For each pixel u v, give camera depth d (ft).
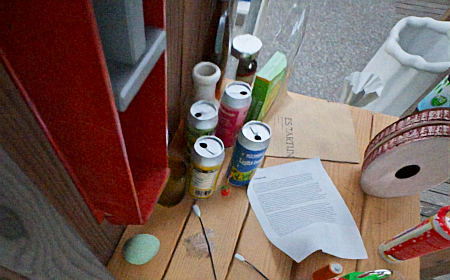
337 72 6.375
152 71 0.688
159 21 0.574
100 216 1.084
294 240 1.315
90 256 0.807
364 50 6.710
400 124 1.296
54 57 0.437
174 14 1.133
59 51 0.423
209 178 1.338
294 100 1.866
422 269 3.095
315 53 6.695
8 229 0.444
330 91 6.101
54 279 0.648
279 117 1.794
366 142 1.726
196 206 1.506
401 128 1.282
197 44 1.614
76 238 0.682
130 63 0.519
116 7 0.435
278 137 1.733
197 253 1.423
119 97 0.494
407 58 3.057
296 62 6.559
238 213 1.521
